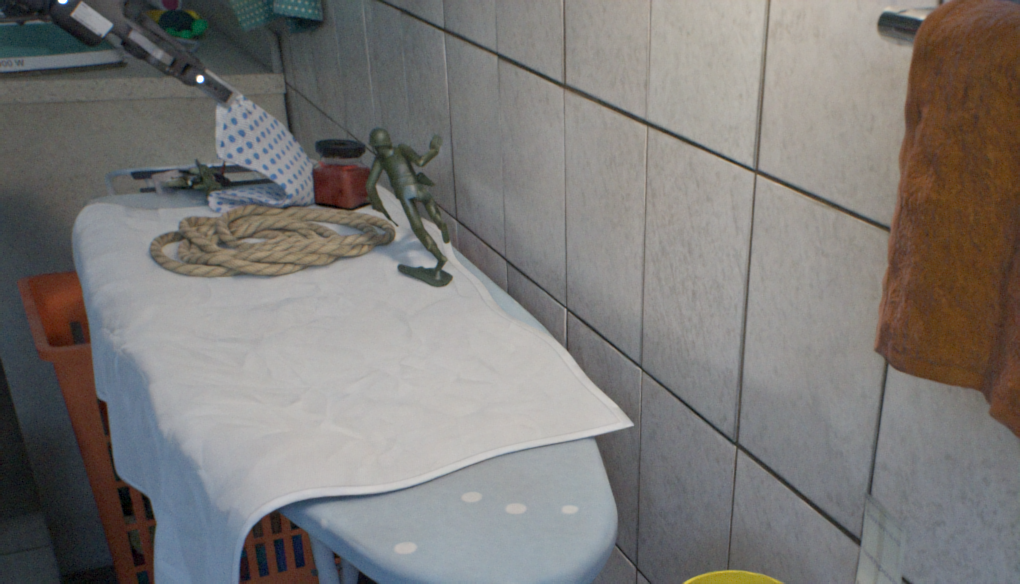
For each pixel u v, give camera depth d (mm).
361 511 757
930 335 523
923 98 496
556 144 1052
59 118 1874
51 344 1926
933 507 677
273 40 1962
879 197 664
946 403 648
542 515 759
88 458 1738
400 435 849
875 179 664
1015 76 450
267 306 1066
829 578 793
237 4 1711
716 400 882
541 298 1162
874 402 707
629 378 1015
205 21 2244
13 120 1847
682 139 851
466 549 720
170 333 985
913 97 502
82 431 1713
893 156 646
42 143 1878
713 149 812
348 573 1342
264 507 757
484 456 823
